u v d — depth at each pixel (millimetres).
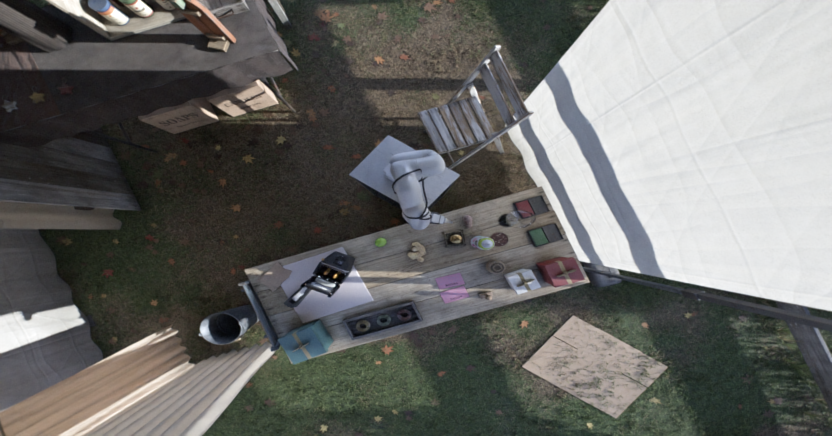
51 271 2025
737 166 797
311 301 1292
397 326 1255
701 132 841
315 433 2048
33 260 1952
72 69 1380
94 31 1377
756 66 672
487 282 1277
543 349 2018
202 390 1390
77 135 1878
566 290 2021
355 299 1288
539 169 1826
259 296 1297
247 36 1363
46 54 1382
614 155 1201
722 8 672
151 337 1857
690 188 955
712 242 974
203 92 1497
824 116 602
